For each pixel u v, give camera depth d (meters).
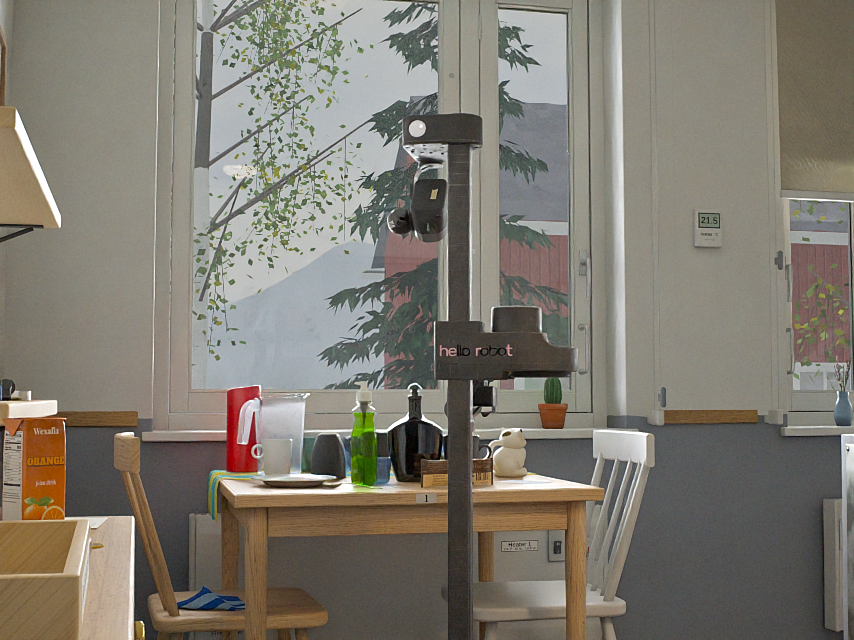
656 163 3.744
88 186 3.343
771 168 3.836
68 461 3.286
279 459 2.819
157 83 3.405
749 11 3.852
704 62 3.803
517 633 3.452
